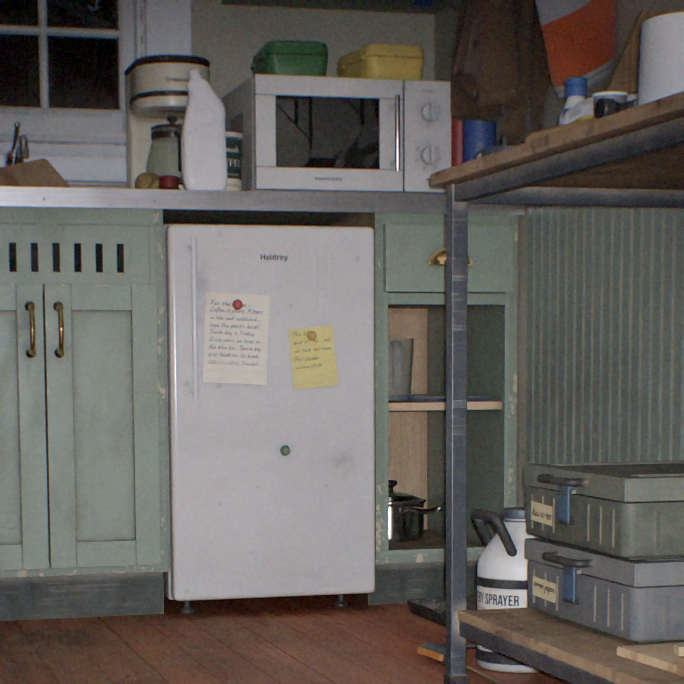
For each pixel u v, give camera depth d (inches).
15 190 141.59
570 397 145.33
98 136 164.66
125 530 147.95
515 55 143.79
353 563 152.36
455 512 113.16
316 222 161.26
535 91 146.95
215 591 149.40
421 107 153.18
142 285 145.90
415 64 154.60
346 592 152.55
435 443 175.78
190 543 148.40
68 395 145.23
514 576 120.90
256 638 138.38
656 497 97.88
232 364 147.70
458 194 110.08
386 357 152.84
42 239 144.14
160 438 148.38
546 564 112.86
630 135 86.34
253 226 147.16
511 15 143.90
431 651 125.52
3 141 163.49
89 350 145.62
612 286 136.80
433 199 150.81
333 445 150.80
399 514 165.67
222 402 147.88
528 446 154.50
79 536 146.99
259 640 137.36
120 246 145.83
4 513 145.17
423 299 153.19
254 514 149.60
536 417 152.51
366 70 154.00
